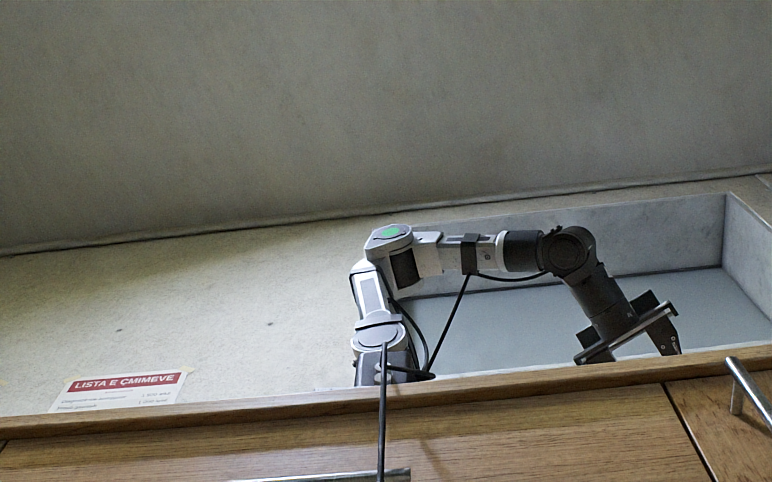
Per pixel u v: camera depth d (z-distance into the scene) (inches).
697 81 92.34
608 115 94.35
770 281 79.21
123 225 101.15
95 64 91.86
